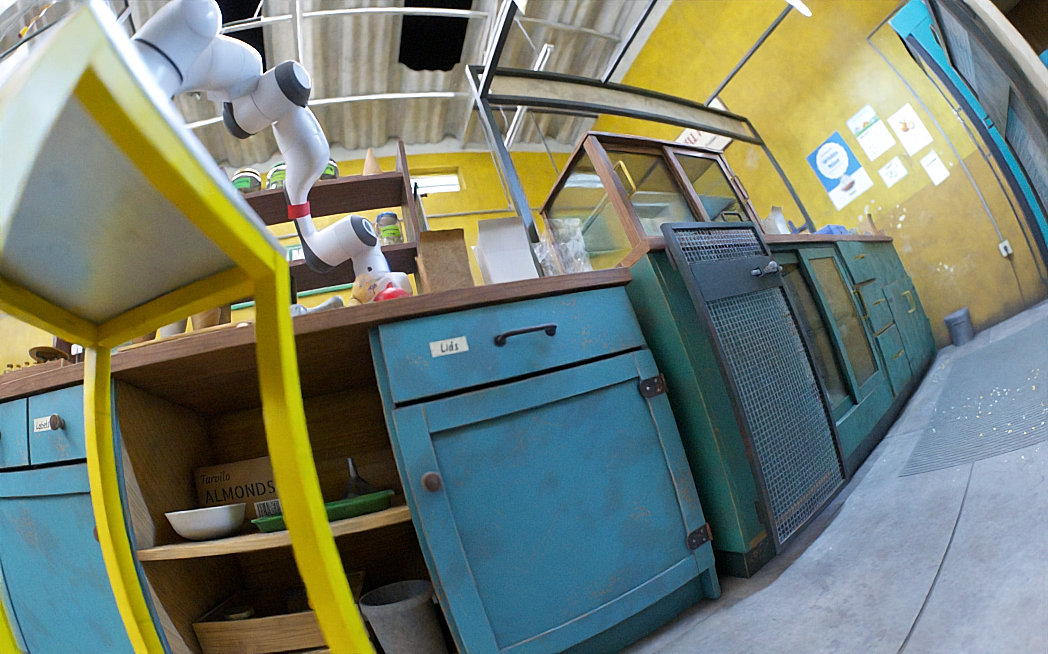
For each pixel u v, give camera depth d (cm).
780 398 90.8
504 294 78.5
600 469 73.3
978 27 15.3
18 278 18.0
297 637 53.2
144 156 17.5
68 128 12.5
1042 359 55.9
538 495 67.9
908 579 38.7
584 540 67.2
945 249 163.1
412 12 312.8
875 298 135.7
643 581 67.3
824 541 71.4
